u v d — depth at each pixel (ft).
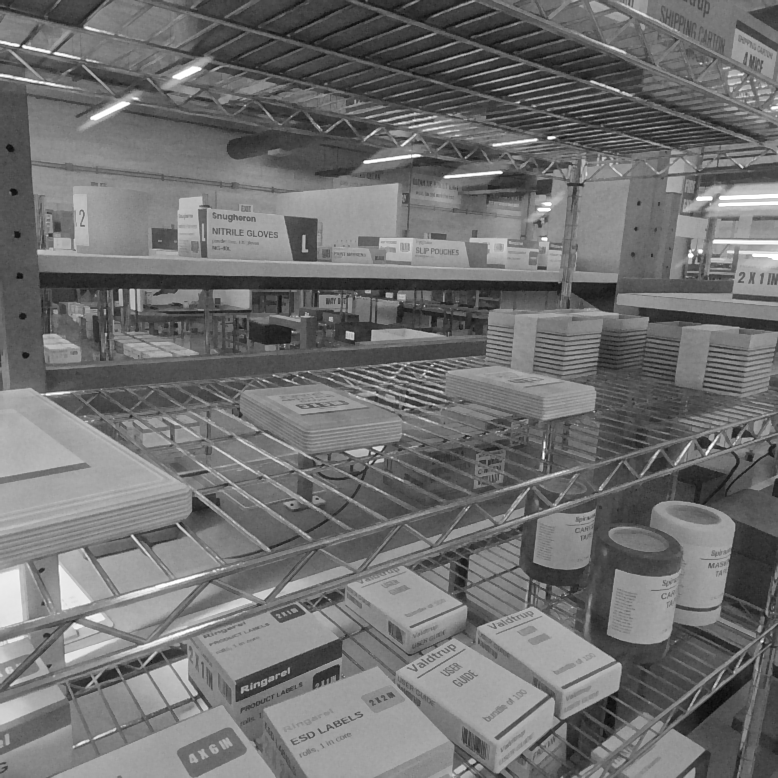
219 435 17.103
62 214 20.360
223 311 27.197
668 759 3.344
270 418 1.829
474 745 2.106
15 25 31.038
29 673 1.887
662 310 4.242
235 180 43.484
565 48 1.764
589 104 2.370
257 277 4.456
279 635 2.353
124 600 0.974
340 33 1.704
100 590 3.933
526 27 1.620
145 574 4.148
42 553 1.056
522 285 6.231
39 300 2.689
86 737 6.507
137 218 3.388
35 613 2.929
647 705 7.389
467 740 2.127
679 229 8.722
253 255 3.864
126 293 12.718
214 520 5.015
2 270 2.583
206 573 1.057
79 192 3.281
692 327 2.871
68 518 1.079
